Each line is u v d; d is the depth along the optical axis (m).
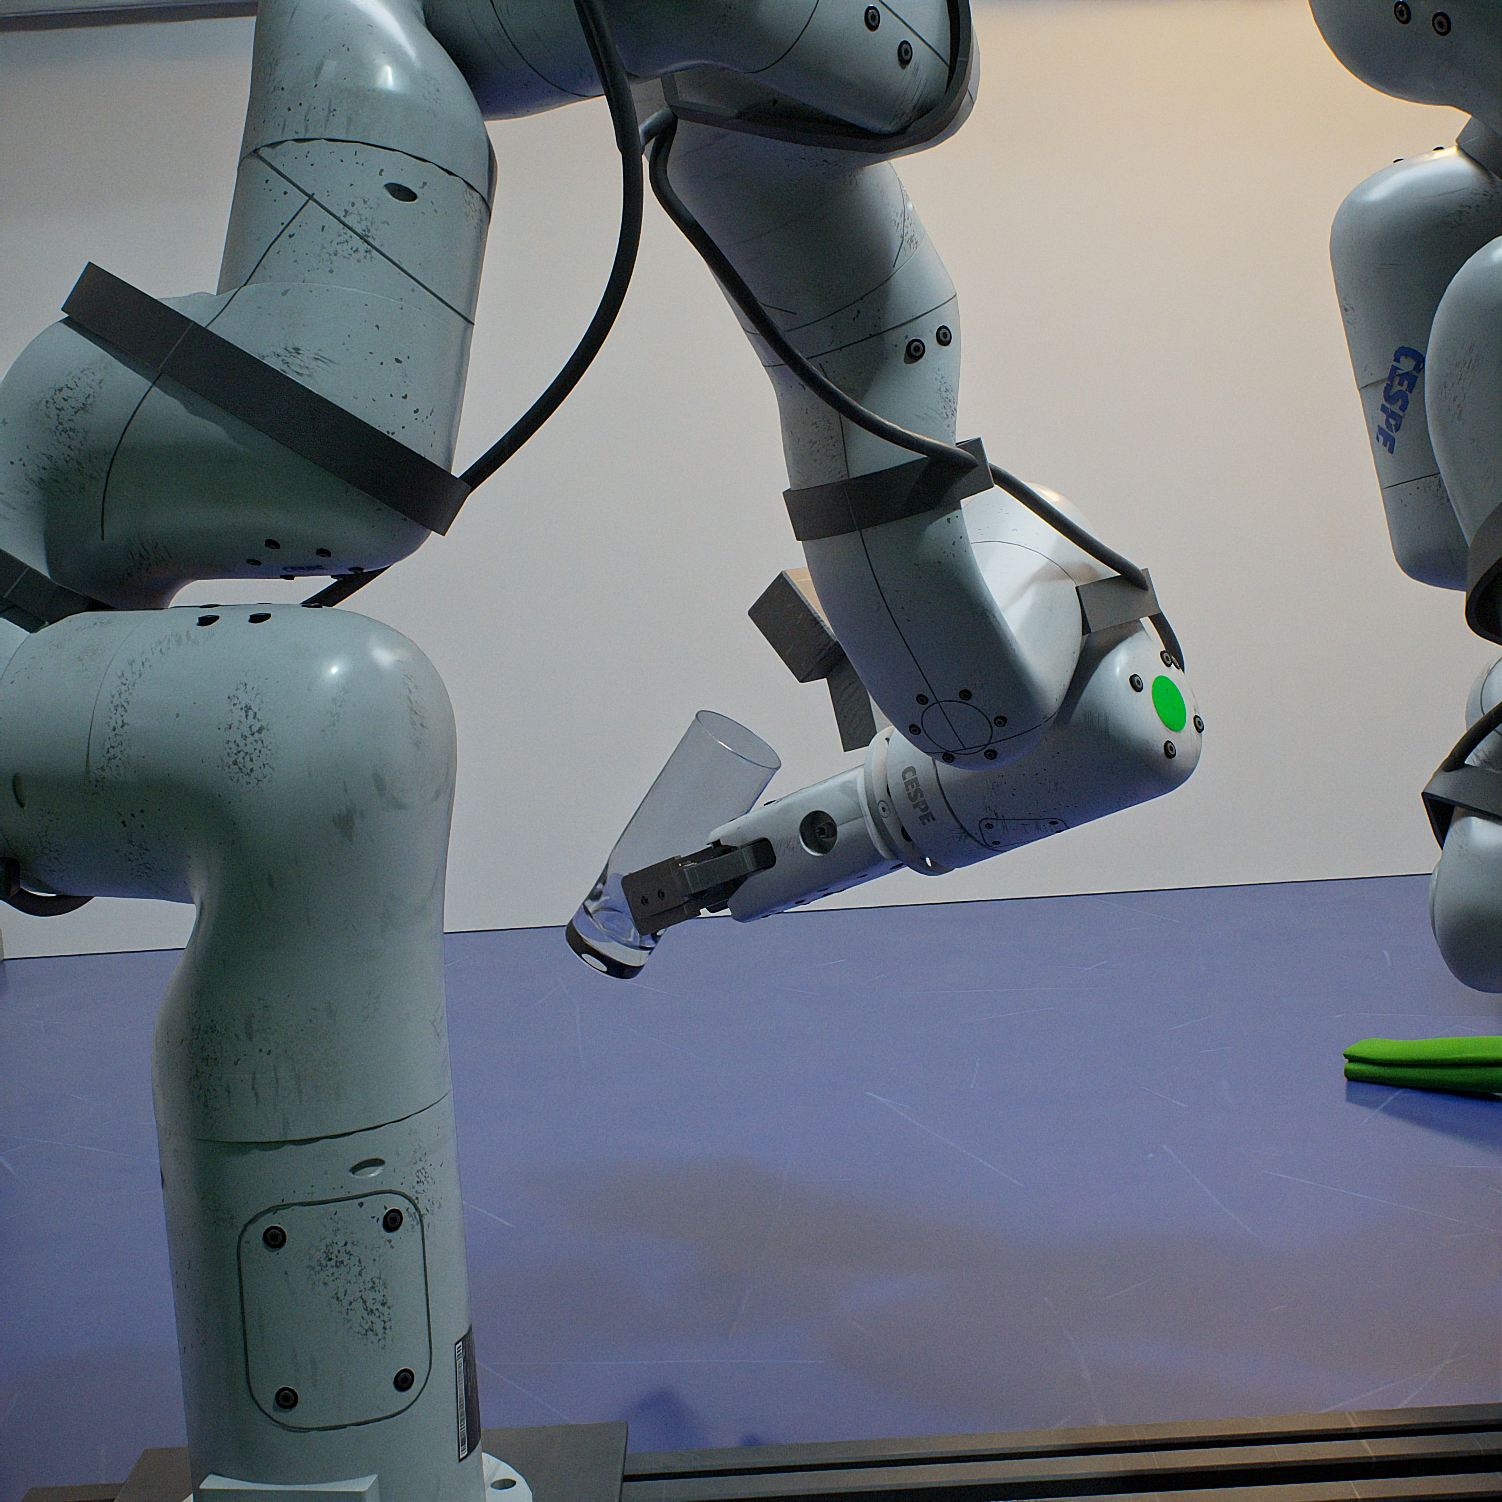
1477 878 0.981
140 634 0.776
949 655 1.012
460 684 1.956
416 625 1.949
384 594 1.946
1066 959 1.771
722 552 1.940
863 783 1.165
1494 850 0.982
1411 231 0.959
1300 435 1.927
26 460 0.807
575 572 1.943
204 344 0.780
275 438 0.769
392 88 0.796
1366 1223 1.204
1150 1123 1.382
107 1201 1.359
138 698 0.757
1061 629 1.049
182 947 1.987
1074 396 1.923
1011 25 1.882
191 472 0.783
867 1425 1.009
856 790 1.160
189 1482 0.886
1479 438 0.769
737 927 1.940
